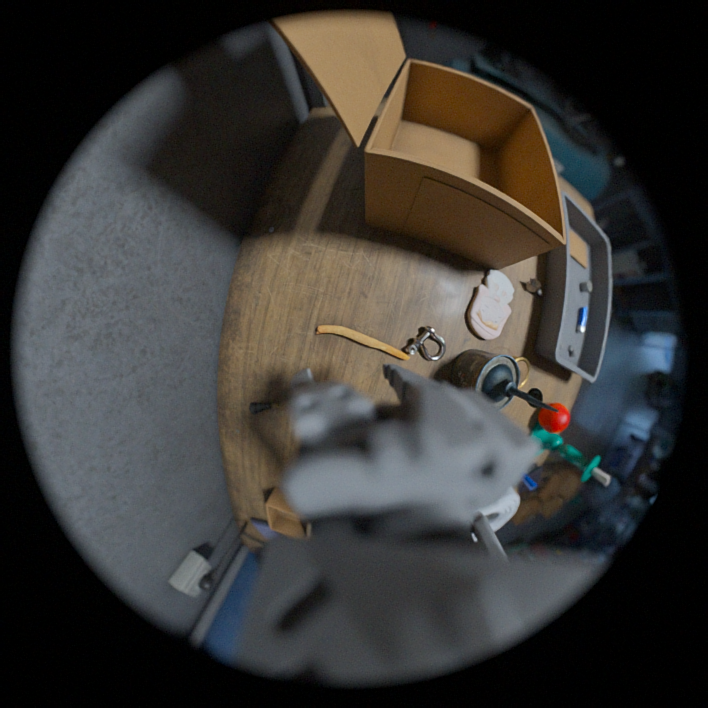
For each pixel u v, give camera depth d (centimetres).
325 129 16.0
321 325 20.8
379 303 19.8
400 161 8.0
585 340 15.5
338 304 20.3
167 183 7.2
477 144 13.5
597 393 88.8
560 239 6.8
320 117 15.4
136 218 6.3
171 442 15.5
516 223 8.5
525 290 17.3
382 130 8.3
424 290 19.1
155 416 13.2
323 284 20.1
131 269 7.8
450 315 19.2
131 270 7.9
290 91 9.7
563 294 12.9
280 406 22.9
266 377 22.5
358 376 21.3
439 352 19.8
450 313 19.2
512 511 16.6
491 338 18.1
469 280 18.3
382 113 6.7
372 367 21.0
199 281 16.8
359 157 16.8
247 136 11.2
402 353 19.7
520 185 10.5
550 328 15.1
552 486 86.3
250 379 22.8
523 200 10.7
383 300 19.7
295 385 8.3
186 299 15.7
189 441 19.2
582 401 93.6
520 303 17.7
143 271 9.2
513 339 18.6
